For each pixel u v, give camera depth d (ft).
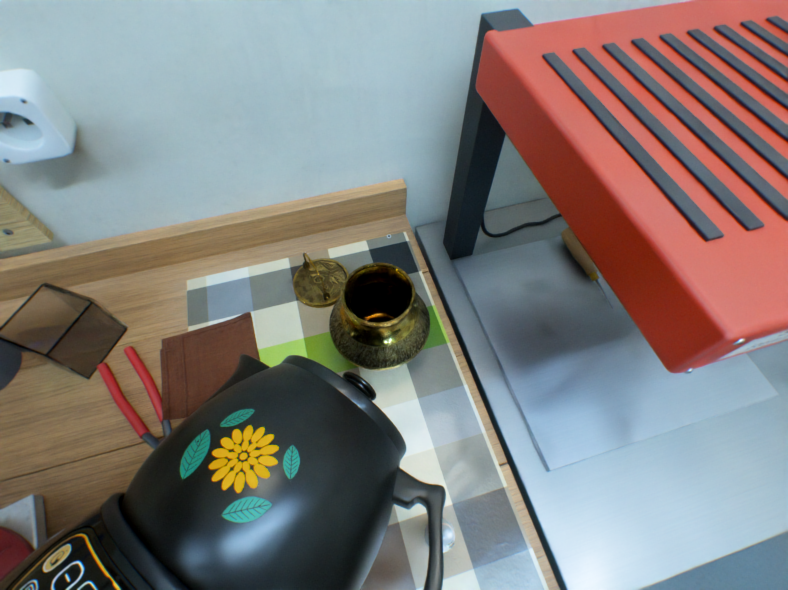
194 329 1.801
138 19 1.214
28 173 1.503
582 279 2.142
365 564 0.988
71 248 1.799
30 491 1.464
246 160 1.714
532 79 1.116
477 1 1.443
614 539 1.557
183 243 1.896
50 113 1.264
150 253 1.891
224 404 1.033
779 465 1.697
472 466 1.504
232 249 2.020
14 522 1.363
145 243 1.833
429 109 1.759
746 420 1.794
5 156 1.300
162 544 0.817
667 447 1.734
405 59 1.545
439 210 2.340
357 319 1.355
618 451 1.725
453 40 1.536
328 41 1.415
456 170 1.848
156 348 1.760
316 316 1.836
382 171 1.975
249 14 1.283
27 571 0.811
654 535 1.564
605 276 0.984
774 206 0.856
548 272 2.165
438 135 1.889
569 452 1.686
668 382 1.845
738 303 0.740
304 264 1.921
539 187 2.423
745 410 1.818
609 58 1.172
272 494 0.866
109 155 1.532
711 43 1.197
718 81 1.095
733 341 0.721
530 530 1.402
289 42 1.382
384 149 1.869
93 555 0.802
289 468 0.902
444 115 1.806
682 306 0.788
